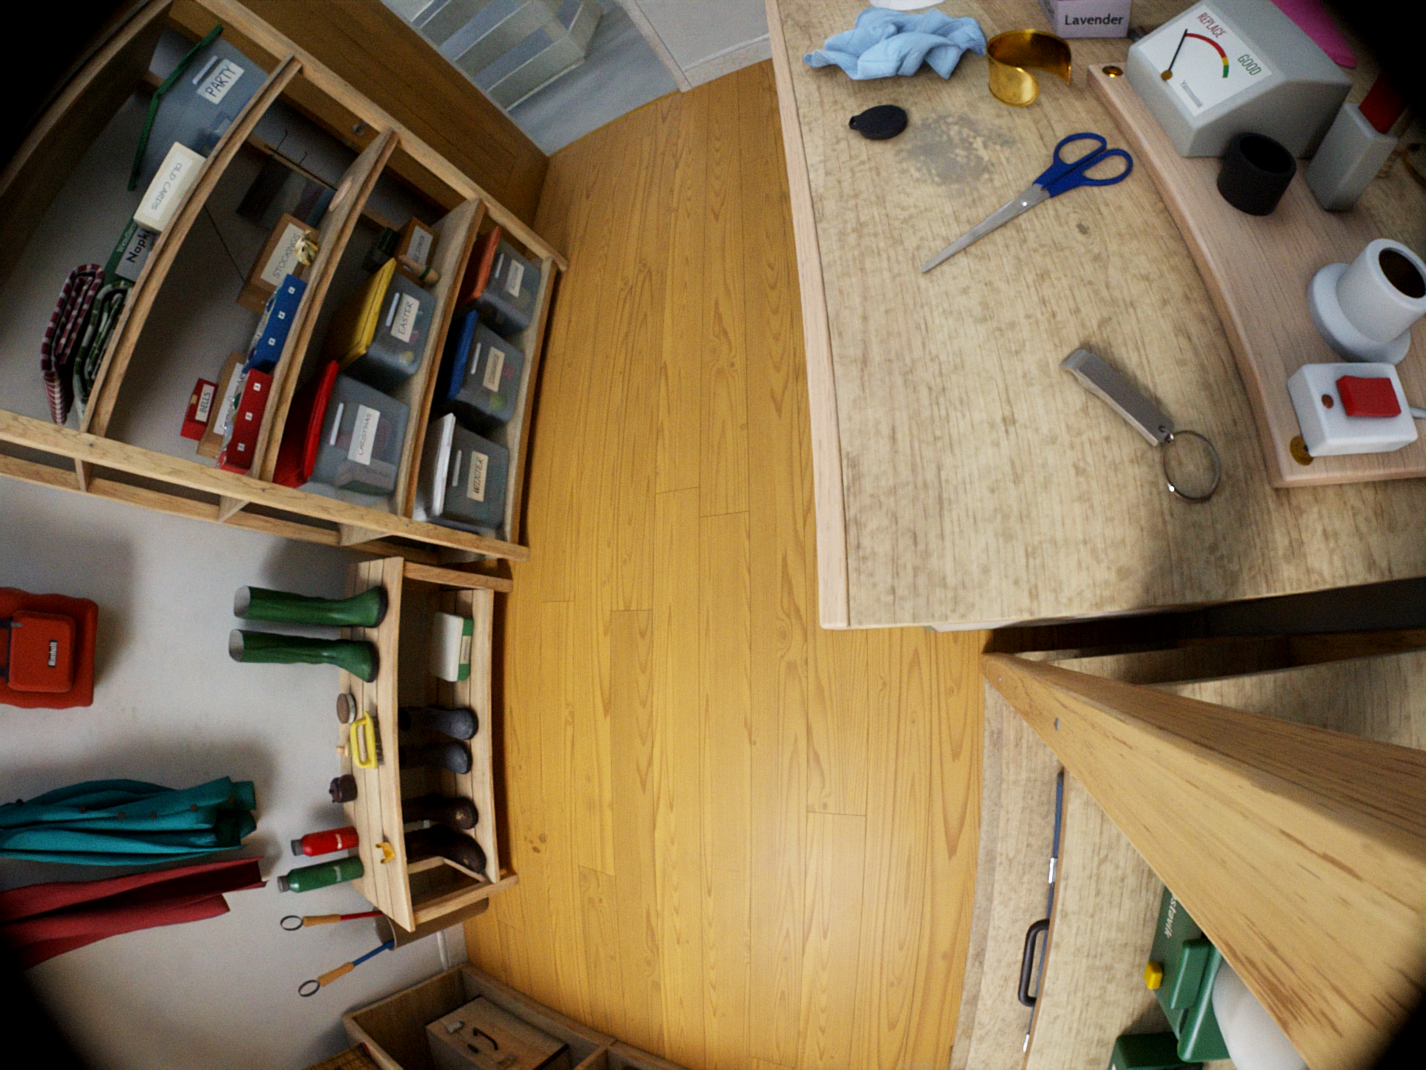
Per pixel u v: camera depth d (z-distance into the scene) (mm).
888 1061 861
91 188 518
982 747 954
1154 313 192
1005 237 233
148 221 548
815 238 287
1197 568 173
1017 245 230
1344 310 121
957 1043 738
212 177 605
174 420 862
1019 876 499
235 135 622
